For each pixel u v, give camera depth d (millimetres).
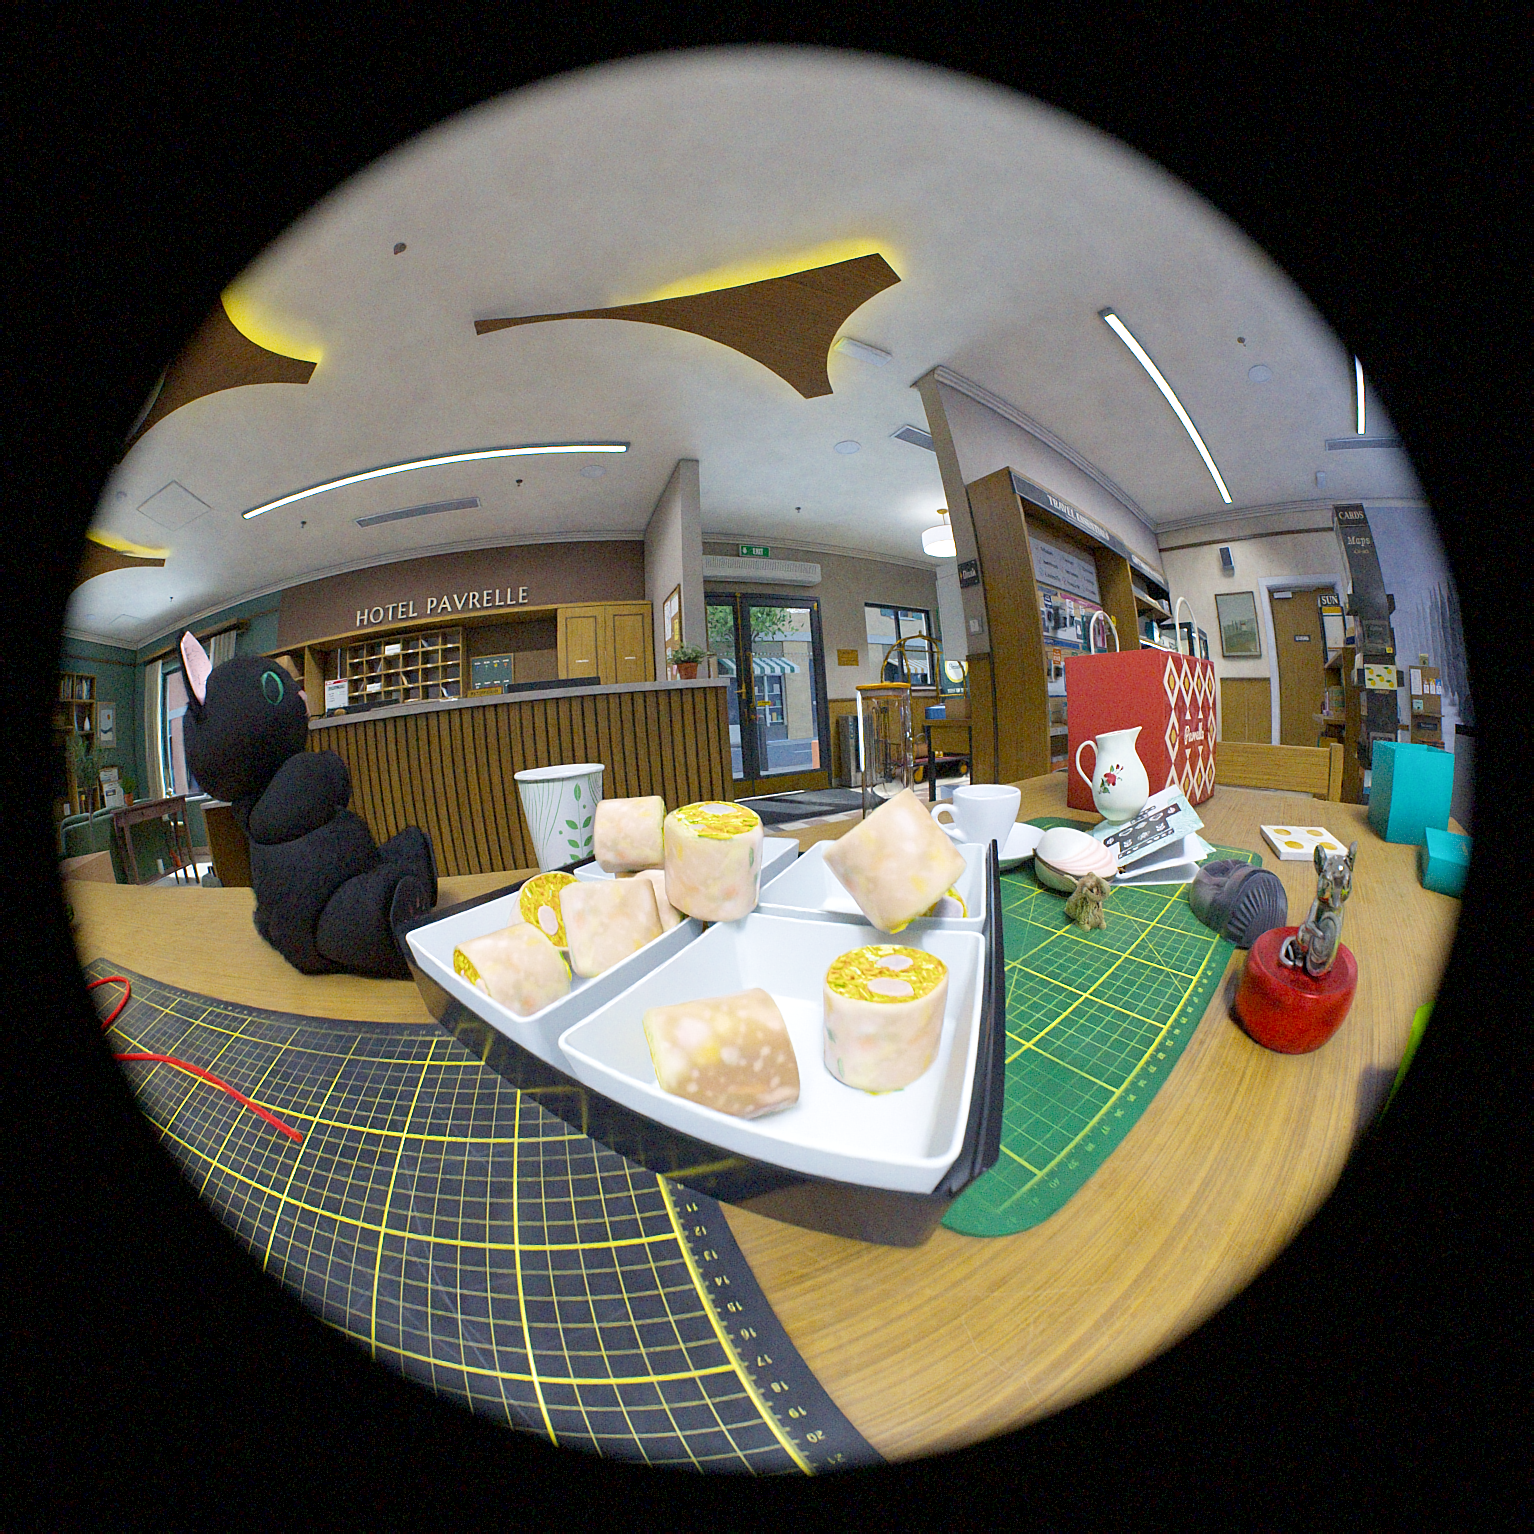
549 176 397
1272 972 86
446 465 2233
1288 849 201
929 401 1977
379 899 182
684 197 680
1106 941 203
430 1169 78
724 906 201
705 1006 131
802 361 1806
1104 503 2738
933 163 413
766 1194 81
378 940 181
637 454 2807
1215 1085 74
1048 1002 168
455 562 3602
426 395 1452
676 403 2239
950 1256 60
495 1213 70
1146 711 394
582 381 1834
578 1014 143
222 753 127
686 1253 70
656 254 996
